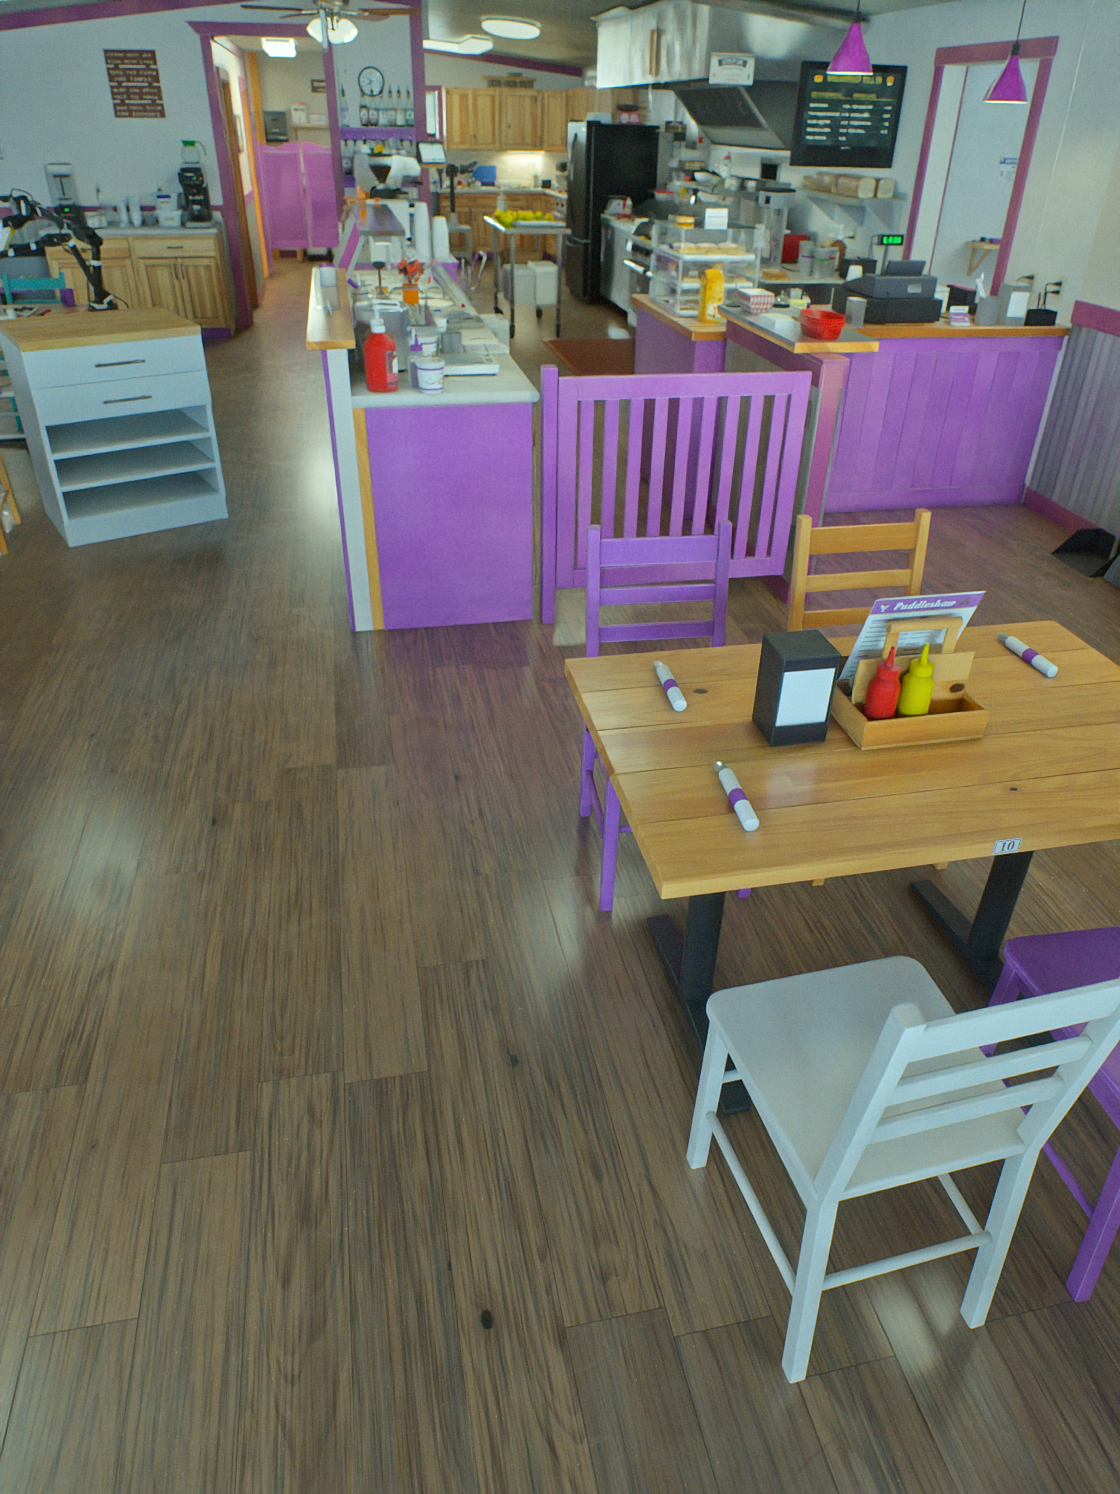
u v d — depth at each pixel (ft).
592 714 6.452
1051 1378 5.317
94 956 7.868
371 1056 7.096
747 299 13.947
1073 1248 5.953
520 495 12.355
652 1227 6.035
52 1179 6.209
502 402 11.738
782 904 8.566
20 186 27.796
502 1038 7.261
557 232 28.478
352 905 8.447
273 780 9.996
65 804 9.579
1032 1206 6.188
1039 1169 6.412
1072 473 16.502
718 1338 5.480
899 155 20.573
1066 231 16.055
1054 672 6.997
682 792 5.726
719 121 26.221
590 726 6.445
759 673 6.223
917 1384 5.287
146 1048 7.107
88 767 10.125
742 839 5.363
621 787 5.763
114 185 28.267
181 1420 5.065
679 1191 6.244
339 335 11.204
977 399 16.666
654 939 8.098
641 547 8.247
